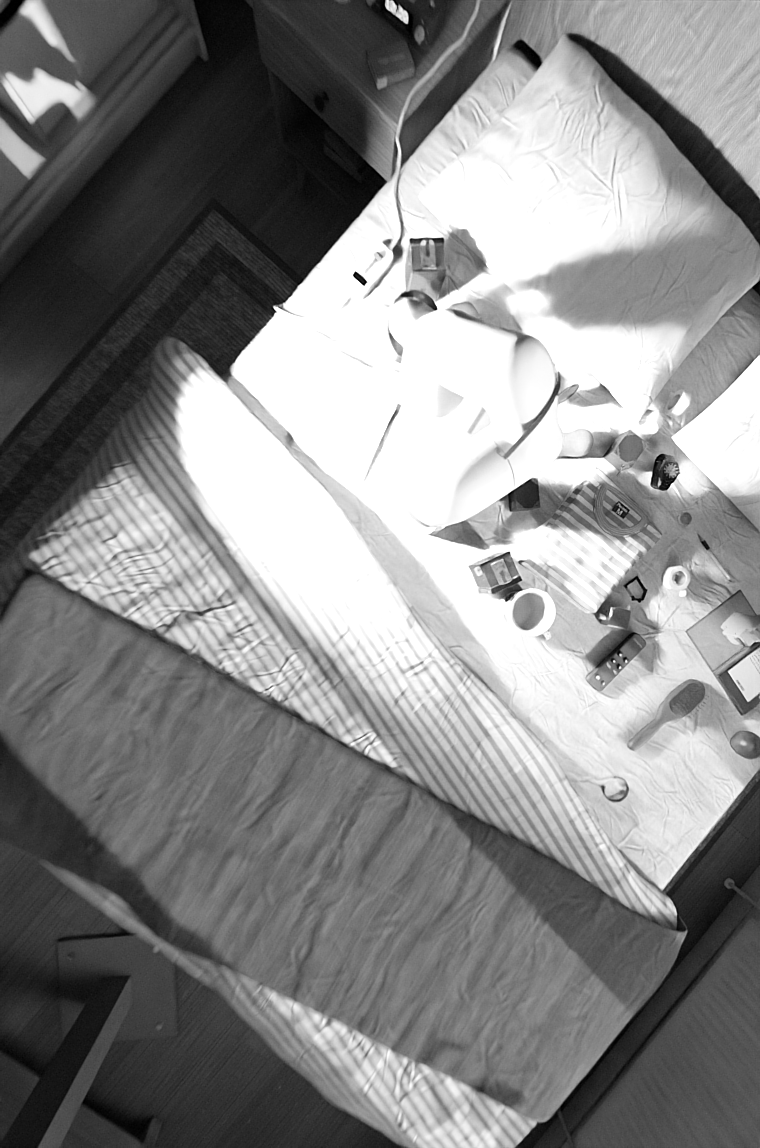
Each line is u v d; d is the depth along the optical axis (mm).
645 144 842
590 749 1024
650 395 916
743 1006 1404
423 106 991
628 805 1038
